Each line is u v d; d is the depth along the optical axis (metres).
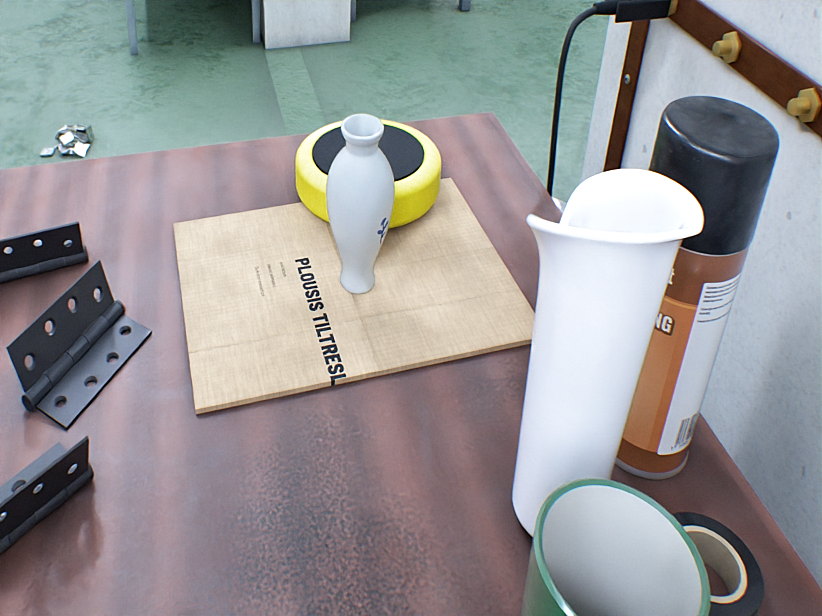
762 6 0.604
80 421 0.565
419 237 0.715
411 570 0.474
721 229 0.433
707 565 0.474
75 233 0.676
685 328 0.465
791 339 0.601
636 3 0.688
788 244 0.597
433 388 0.584
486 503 0.509
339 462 0.534
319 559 0.480
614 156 0.823
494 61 2.884
